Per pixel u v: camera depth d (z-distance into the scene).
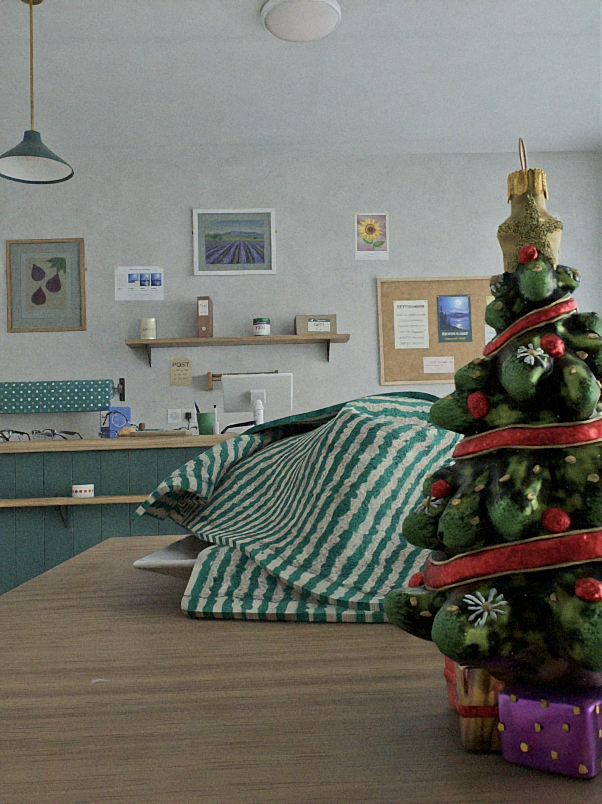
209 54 3.664
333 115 4.368
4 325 4.799
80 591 0.480
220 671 0.290
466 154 4.984
